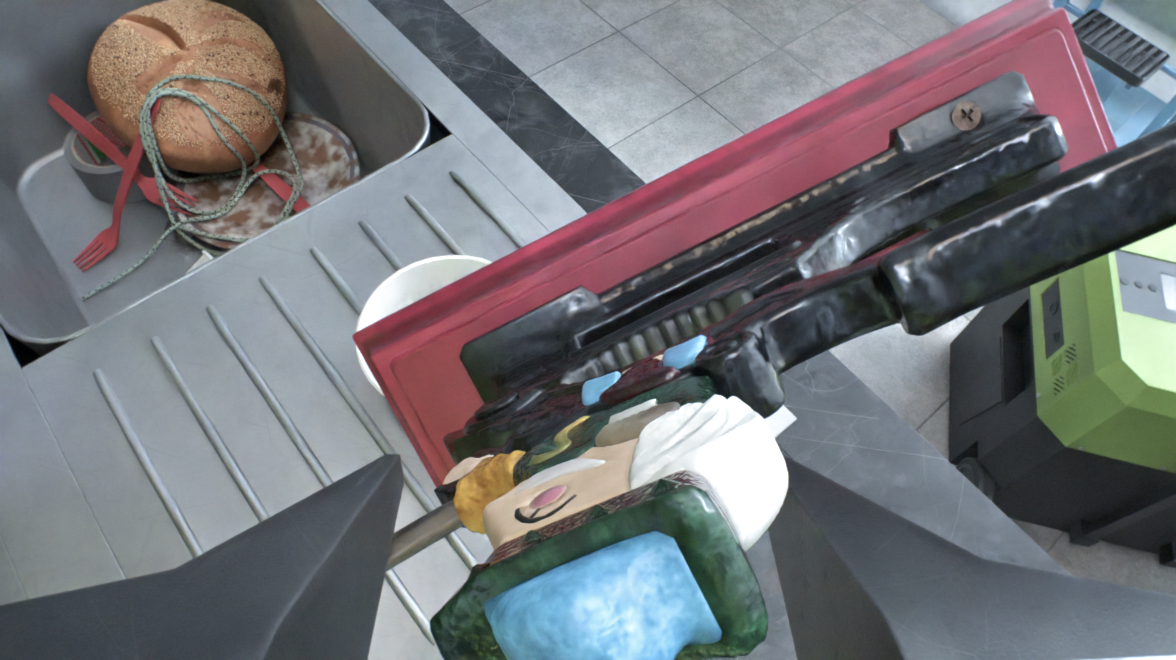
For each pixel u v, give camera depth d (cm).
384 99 70.6
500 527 9.6
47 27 76.0
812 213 20.7
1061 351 107.9
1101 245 11.6
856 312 13.0
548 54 190.2
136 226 80.3
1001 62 21.1
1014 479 120.3
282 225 57.7
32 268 68.5
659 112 181.5
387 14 71.1
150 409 49.6
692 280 20.8
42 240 78.6
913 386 146.9
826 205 20.7
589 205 60.4
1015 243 11.7
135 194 80.9
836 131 21.5
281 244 56.8
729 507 8.2
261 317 53.5
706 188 21.7
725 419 9.2
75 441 48.3
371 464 12.3
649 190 23.1
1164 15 163.4
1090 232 11.5
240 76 78.0
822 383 53.2
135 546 45.1
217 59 76.9
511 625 6.9
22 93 78.5
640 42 194.1
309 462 47.9
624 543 7.2
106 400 49.4
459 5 198.4
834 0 206.9
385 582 44.8
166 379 50.8
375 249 57.0
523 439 12.9
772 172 21.5
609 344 17.6
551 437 12.4
